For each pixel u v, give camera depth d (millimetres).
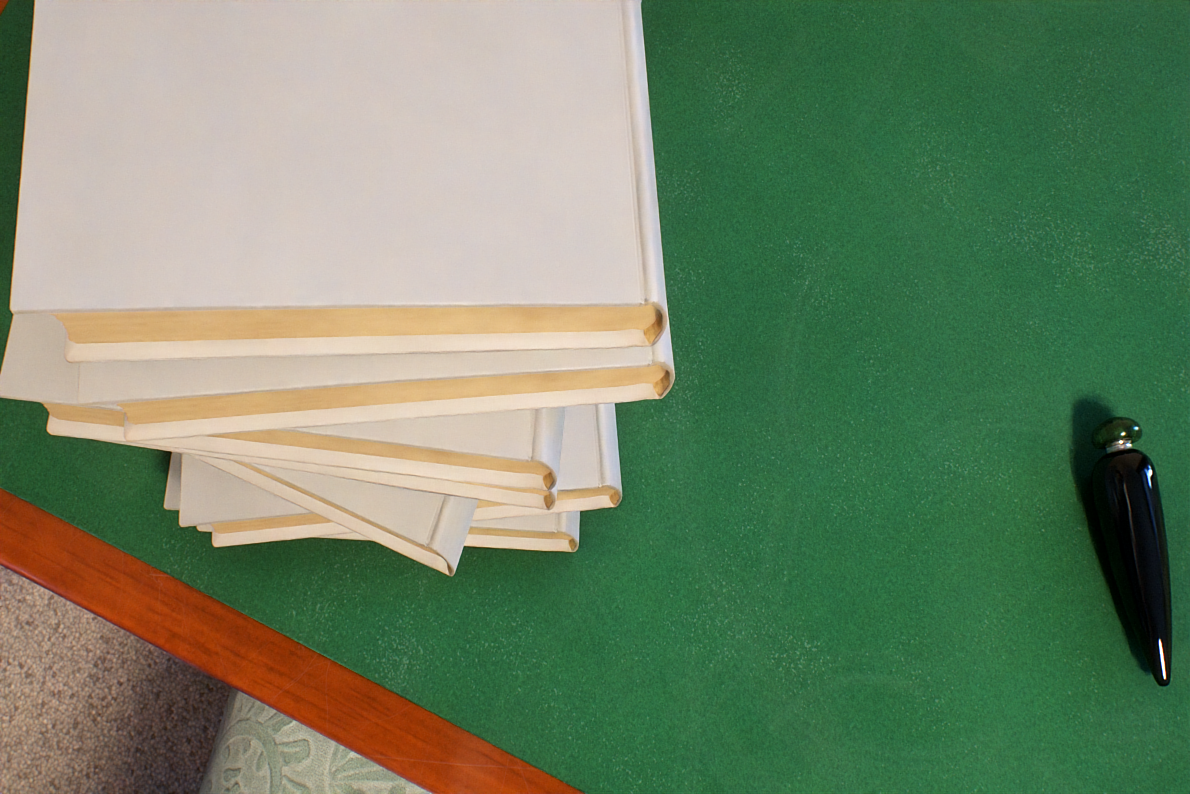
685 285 484
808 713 433
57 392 312
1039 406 471
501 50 295
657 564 449
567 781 425
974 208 497
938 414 469
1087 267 490
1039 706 436
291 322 283
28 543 448
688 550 451
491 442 322
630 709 433
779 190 498
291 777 614
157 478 456
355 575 446
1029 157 505
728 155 503
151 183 270
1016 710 435
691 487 458
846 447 464
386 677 434
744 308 482
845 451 464
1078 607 447
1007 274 488
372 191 278
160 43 280
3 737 1102
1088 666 441
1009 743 432
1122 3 529
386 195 278
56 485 454
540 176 287
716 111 509
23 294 258
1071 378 475
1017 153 505
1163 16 527
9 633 1130
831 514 456
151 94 276
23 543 448
